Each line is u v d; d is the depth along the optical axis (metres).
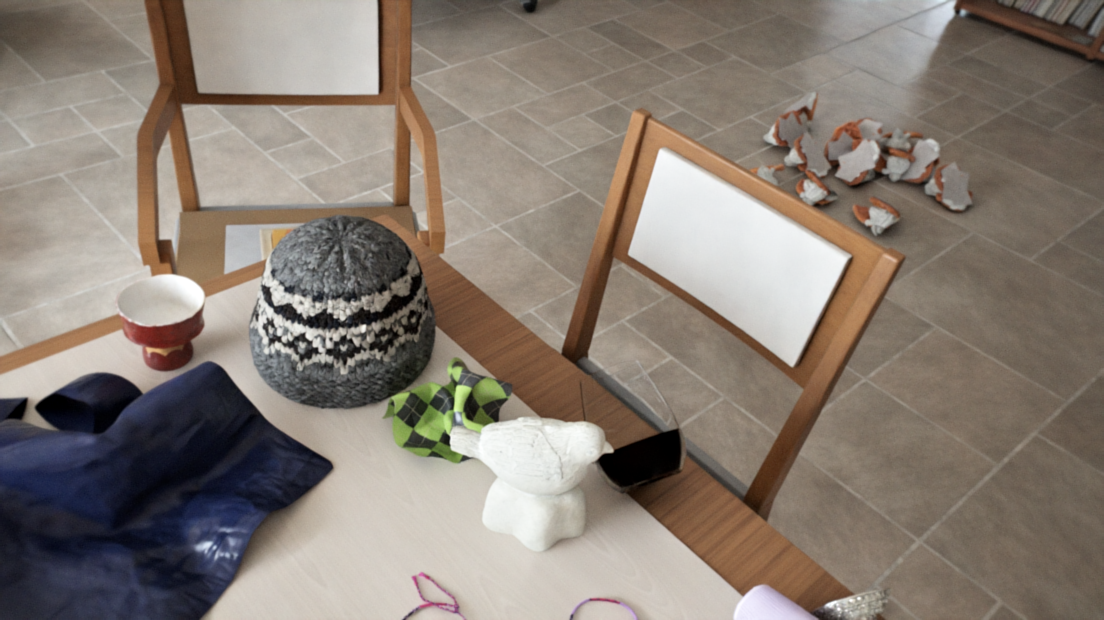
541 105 3.178
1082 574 1.917
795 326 1.275
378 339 0.984
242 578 0.853
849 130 3.042
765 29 3.840
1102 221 2.941
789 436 1.301
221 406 0.900
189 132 2.816
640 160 1.387
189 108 2.920
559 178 2.840
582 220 2.682
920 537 1.940
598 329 2.326
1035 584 1.885
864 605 0.828
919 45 3.846
